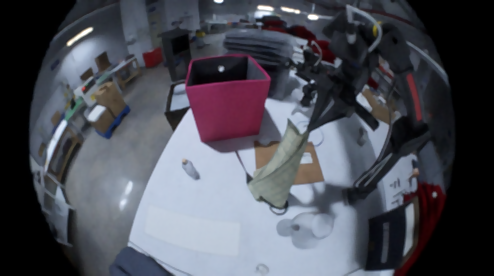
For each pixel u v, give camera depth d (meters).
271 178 0.319
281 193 0.342
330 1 4.818
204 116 0.452
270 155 0.543
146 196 0.397
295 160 0.255
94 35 1.592
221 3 7.479
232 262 0.289
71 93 1.630
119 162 1.349
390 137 0.199
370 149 0.583
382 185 0.424
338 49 0.097
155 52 3.158
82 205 0.730
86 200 0.820
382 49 0.084
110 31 2.335
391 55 0.078
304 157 0.541
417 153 1.603
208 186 0.454
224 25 9.292
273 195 0.361
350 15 0.051
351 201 0.392
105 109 1.420
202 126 0.493
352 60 0.091
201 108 0.424
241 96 0.424
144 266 0.187
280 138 0.606
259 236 0.350
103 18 1.464
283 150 0.265
